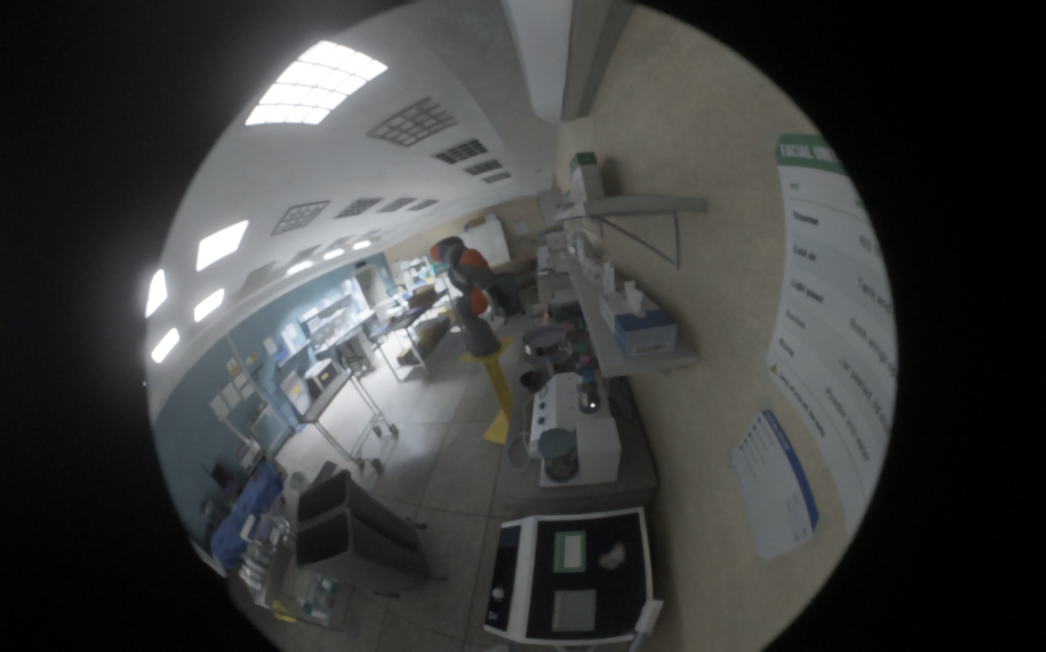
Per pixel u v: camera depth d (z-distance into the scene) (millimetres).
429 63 315
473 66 341
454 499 1624
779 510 112
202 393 971
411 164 1811
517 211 5404
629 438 812
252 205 574
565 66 211
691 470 415
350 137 770
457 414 2518
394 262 6470
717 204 202
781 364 154
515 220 5544
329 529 709
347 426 2767
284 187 756
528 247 5964
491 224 5200
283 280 2670
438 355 3933
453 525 1423
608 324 546
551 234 2816
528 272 5163
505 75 444
